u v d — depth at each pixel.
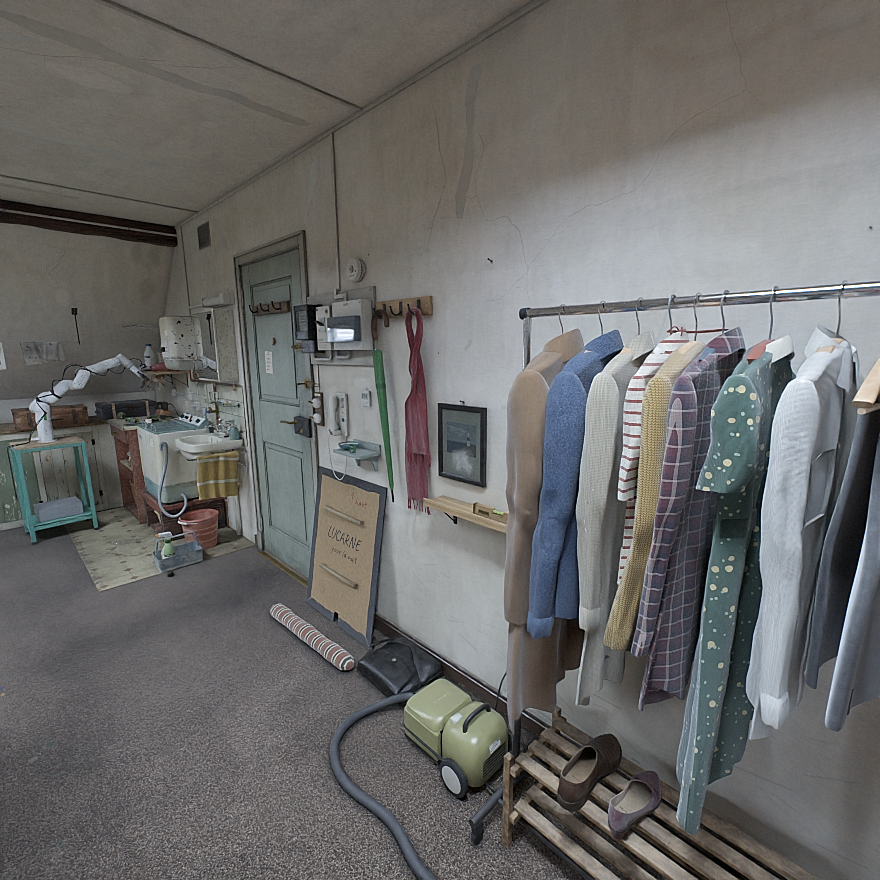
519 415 1.057
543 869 1.342
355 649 2.334
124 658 2.279
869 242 0.961
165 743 1.783
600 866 1.225
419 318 1.872
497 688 1.925
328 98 1.910
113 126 2.157
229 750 1.749
